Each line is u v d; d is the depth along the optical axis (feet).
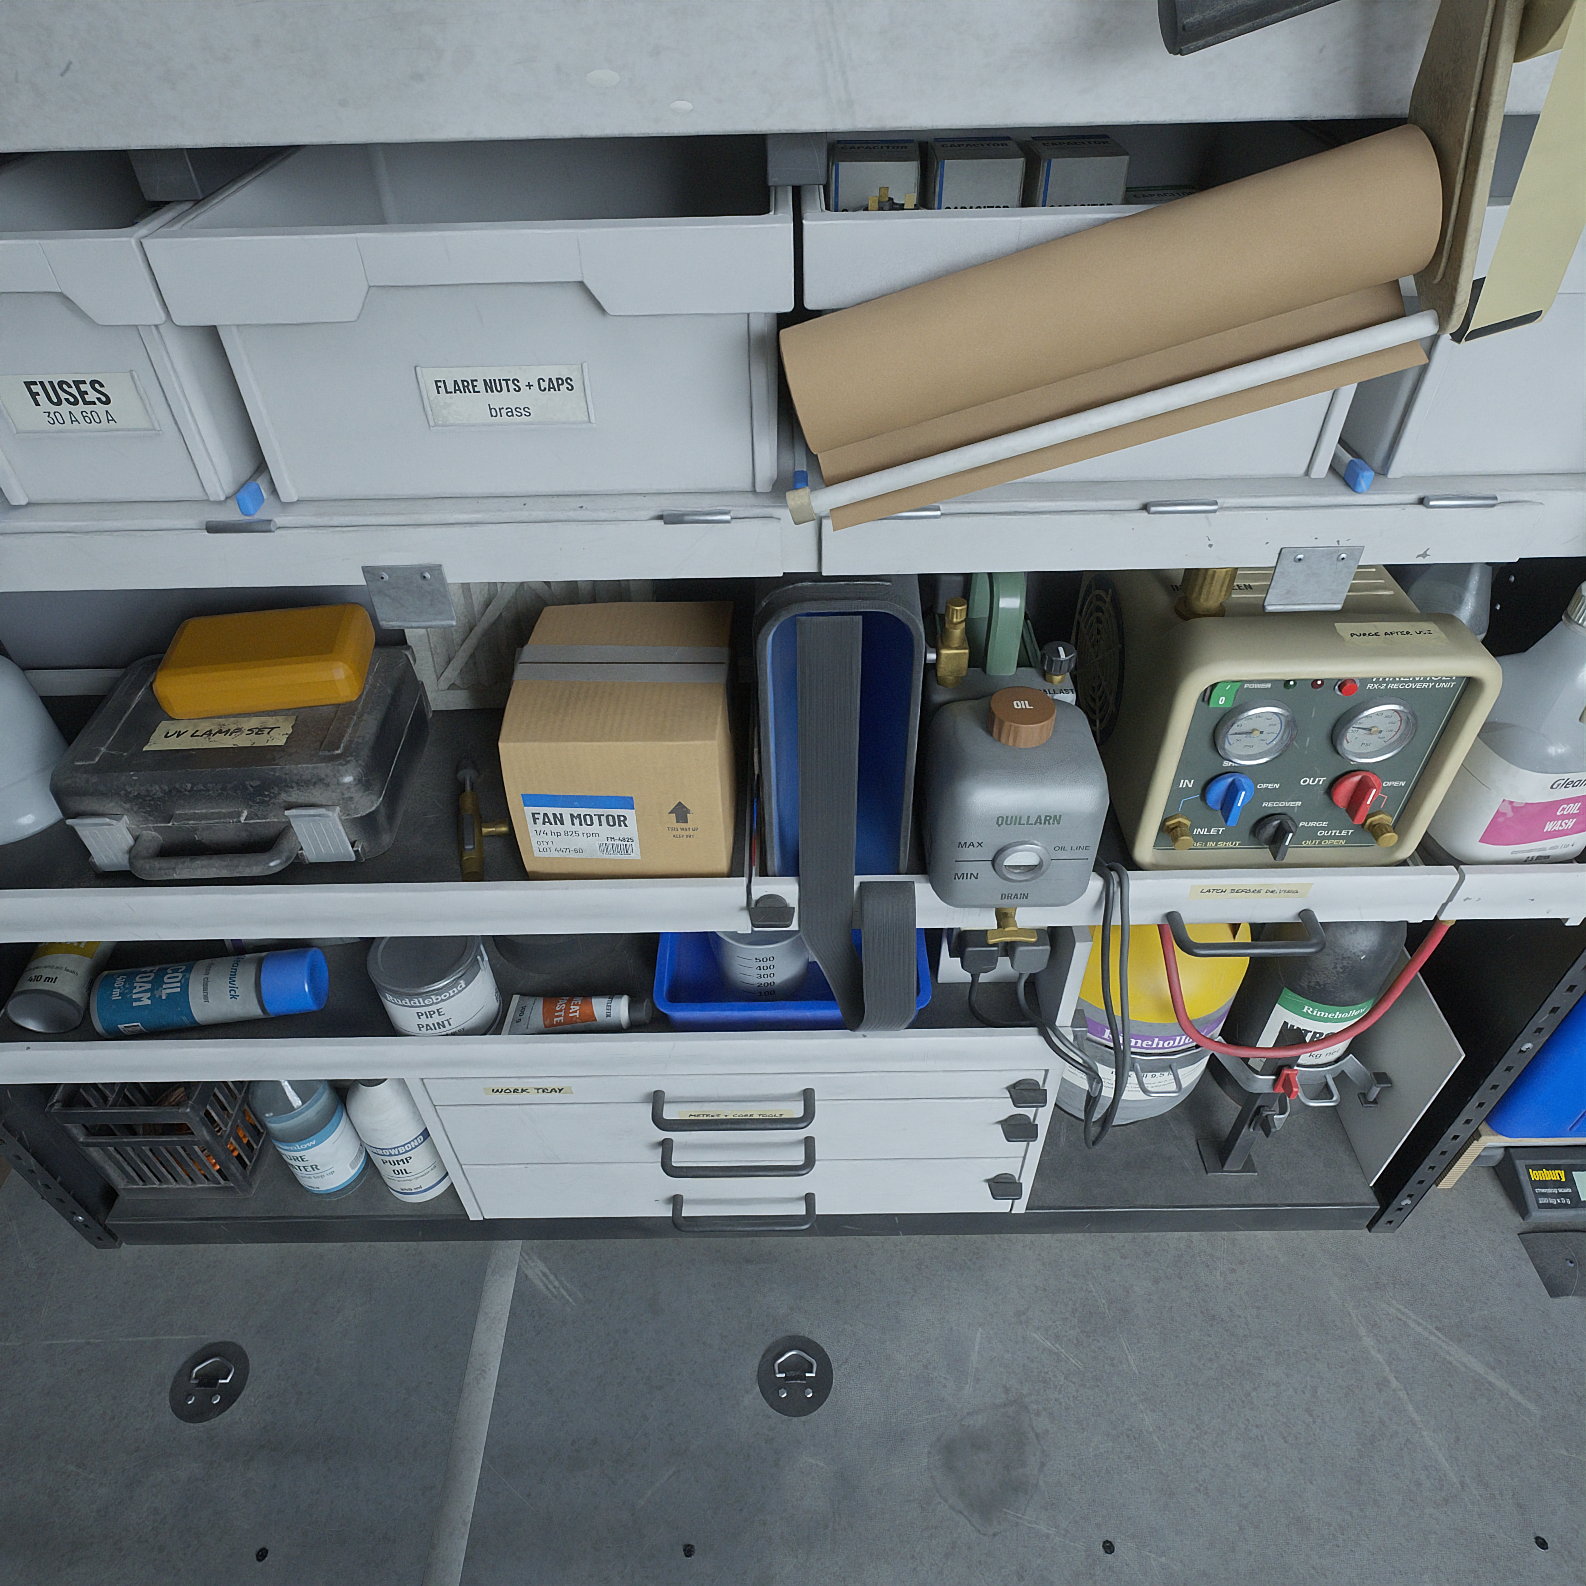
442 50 1.577
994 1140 3.688
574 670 2.809
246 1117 4.295
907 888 2.795
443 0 1.537
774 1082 3.440
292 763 2.905
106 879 3.069
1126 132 2.607
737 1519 3.513
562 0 1.537
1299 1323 3.931
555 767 2.650
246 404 1.973
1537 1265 4.066
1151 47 1.577
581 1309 4.023
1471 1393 3.745
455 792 3.316
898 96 1.618
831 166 2.464
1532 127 2.596
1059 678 2.743
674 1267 4.133
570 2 1.539
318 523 2.096
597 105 1.625
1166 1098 4.031
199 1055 3.328
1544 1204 4.131
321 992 3.551
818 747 2.543
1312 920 2.850
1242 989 4.150
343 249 1.754
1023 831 2.501
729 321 1.887
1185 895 2.839
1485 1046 3.584
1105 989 2.994
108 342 1.919
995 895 2.651
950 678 2.729
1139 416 1.772
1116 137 2.614
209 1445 3.708
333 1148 3.969
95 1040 3.501
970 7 1.544
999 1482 3.575
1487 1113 3.578
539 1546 3.469
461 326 1.892
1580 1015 3.517
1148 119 1.639
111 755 2.947
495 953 3.737
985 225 1.742
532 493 2.118
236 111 1.629
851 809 2.653
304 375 1.951
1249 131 2.427
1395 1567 3.379
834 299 1.819
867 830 3.089
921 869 3.030
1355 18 1.554
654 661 2.831
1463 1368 3.806
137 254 1.769
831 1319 3.977
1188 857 2.918
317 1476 3.631
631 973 3.659
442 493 2.115
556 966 3.637
